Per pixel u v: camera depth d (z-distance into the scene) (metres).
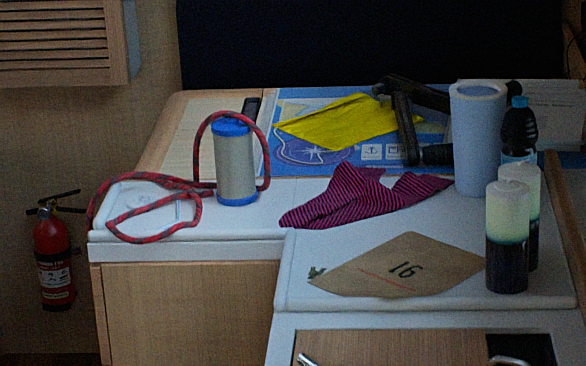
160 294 1.959
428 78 2.986
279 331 1.675
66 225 3.297
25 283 3.371
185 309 1.966
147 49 3.099
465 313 1.693
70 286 3.277
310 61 2.987
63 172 3.241
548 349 1.639
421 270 1.809
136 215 2.031
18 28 2.945
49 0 2.969
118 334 1.992
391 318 1.691
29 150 3.224
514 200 1.681
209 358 1.996
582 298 1.668
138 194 2.089
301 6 2.958
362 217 1.974
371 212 1.988
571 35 2.898
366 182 2.008
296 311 1.721
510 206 1.684
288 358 1.612
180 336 1.985
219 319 1.969
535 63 2.949
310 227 1.951
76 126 3.190
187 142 2.379
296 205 2.035
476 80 2.026
